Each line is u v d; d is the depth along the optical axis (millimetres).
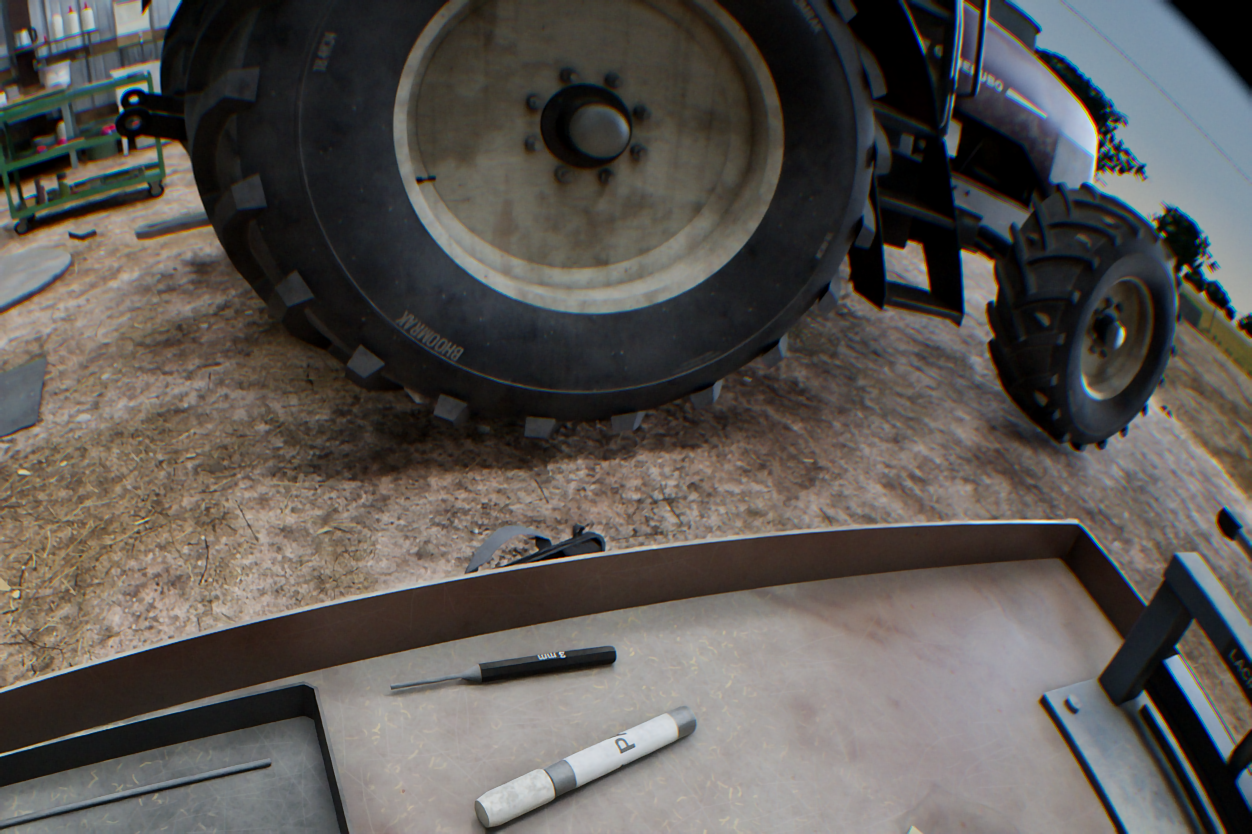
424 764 418
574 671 449
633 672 448
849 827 393
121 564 1728
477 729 429
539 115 1175
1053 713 429
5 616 1665
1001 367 2064
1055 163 1470
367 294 1356
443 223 1370
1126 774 398
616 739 405
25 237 3486
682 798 404
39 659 1587
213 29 868
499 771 415
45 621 1646
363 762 420
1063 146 1371
